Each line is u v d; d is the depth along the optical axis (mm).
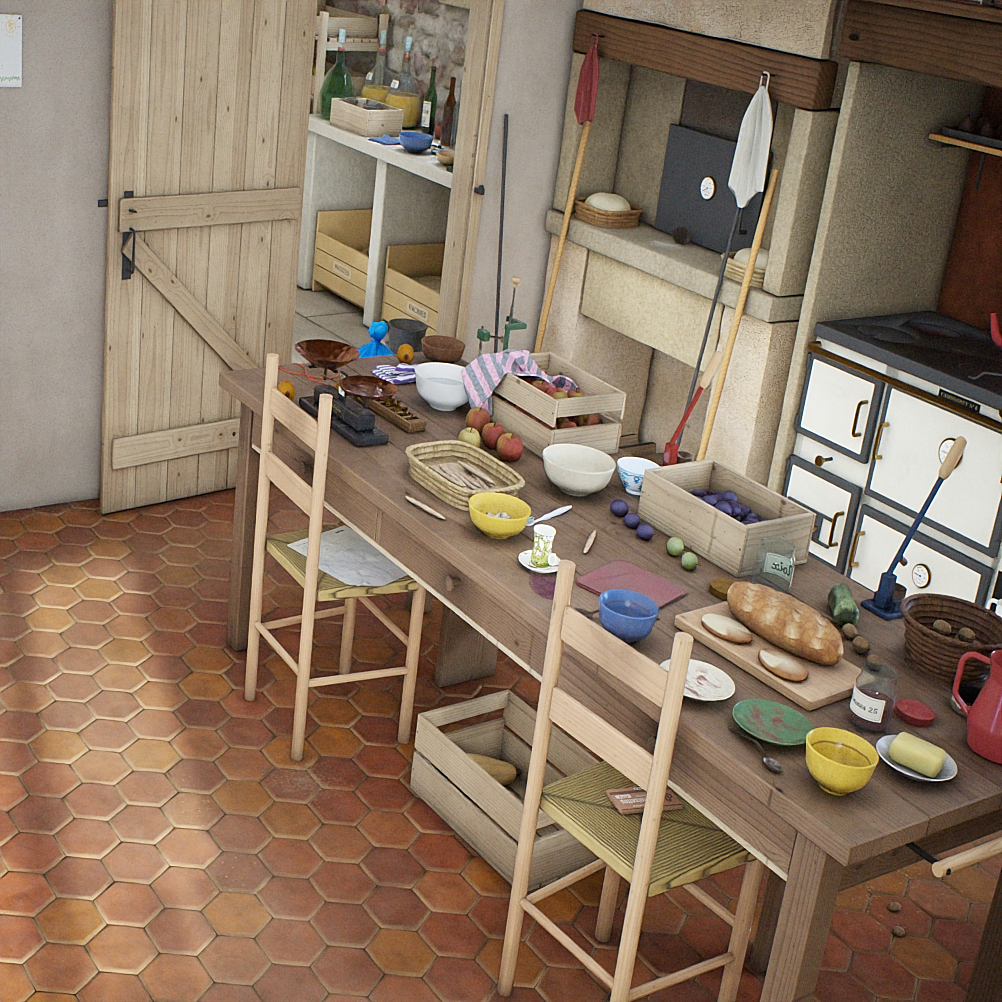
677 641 2778
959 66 4537
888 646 3232
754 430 5473
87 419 5577
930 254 5405
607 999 3422
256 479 4534
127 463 5531
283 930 3528
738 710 2879
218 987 3334
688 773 2941
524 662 3387
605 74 6129
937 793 2710
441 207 8022
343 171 8532
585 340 6346
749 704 2904
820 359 5203
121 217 5177
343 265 8335
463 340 6348
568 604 3052
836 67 5051
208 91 5246
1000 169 5237
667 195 6059
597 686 3160
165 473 5677
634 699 2984
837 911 3788
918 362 4865
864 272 5254
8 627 4734
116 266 5251
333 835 3887
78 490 5660
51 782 3990
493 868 3821
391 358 4775
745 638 3112
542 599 3289
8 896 3550
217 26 5183
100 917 3512
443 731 4408
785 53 5160
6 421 5411
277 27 5332
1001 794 2742
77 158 5209
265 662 4690
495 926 3613
